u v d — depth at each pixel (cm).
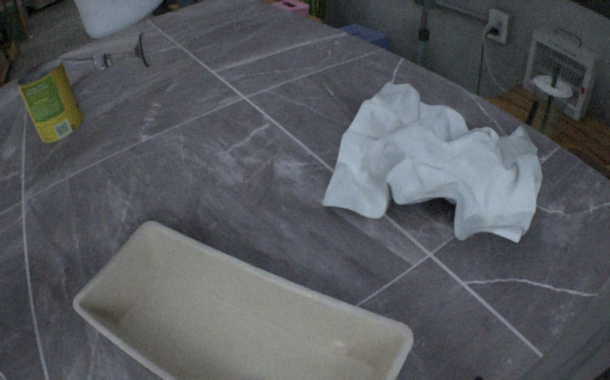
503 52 135.1
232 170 40.3
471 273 28.7
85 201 38.6
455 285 28.1
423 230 32.4
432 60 171.9
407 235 32.2
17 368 23.7
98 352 25.5
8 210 38.6
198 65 60.9
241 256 32.1
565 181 35.0
